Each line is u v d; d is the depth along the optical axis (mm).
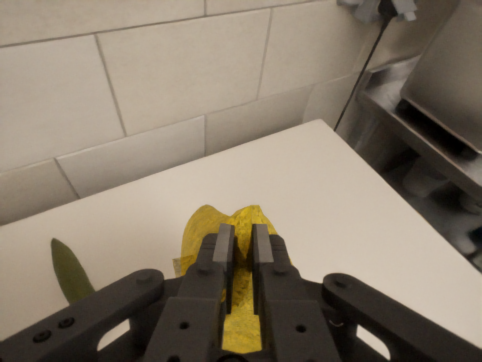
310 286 92
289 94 700
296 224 513
